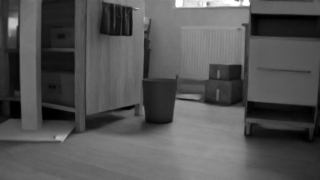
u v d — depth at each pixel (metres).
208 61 3.745
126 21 2.199
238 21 3.595
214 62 3.706
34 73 1.928
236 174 1.403
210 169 1.462
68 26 2.426
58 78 2.108
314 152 1.705
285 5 1.847
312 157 1.622
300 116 2.085
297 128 2.254
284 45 1.878
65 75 2.071
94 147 1.734
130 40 2.362
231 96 3.165
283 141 1.923
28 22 1.885
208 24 3.770
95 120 2.367
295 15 1.934
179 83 4.019
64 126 2.104
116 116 2.526
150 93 2.300
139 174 1.385
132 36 2.379
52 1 2.488
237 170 1.451
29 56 1.912
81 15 1.925
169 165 1.505
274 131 2.165
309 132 1.891
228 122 2.417
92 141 1.843
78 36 1.941
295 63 1.867
